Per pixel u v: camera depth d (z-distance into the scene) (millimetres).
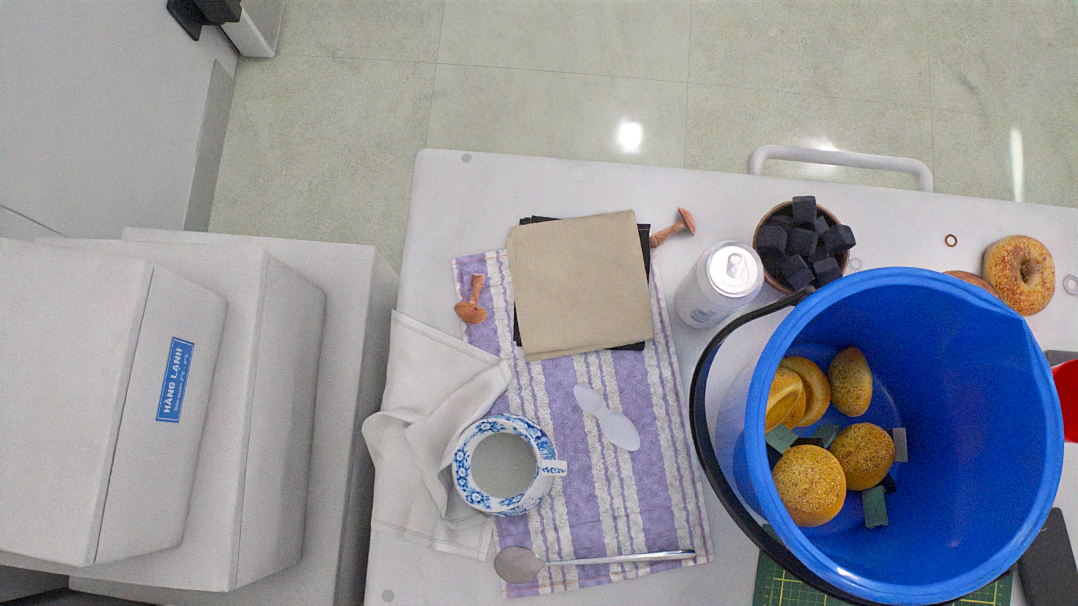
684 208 937
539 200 939
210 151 1789
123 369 733
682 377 899
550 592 850
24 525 699
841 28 1910
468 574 858
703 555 857
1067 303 914
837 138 1854
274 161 1847
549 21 1913
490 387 871
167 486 850
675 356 899
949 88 1880
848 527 855
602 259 912
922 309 698
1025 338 640
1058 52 1902
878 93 1877
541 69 1889
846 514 859
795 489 737
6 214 1118
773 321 911
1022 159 1845
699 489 871
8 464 710
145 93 1487
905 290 663
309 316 1182
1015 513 628
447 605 852
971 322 671
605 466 876
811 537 848
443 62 1893
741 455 726
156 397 805
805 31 1908
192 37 1640
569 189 942
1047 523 849
